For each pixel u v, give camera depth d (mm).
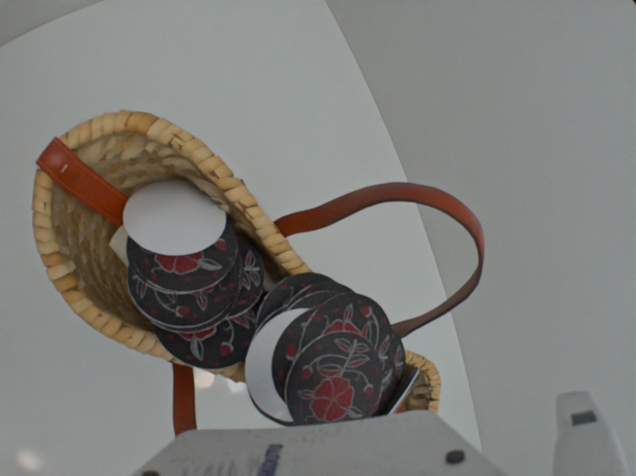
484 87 368
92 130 184
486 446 658
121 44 368
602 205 293
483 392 607
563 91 281
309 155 488
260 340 210
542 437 489
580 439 55
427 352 581
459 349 621
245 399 437
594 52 225
